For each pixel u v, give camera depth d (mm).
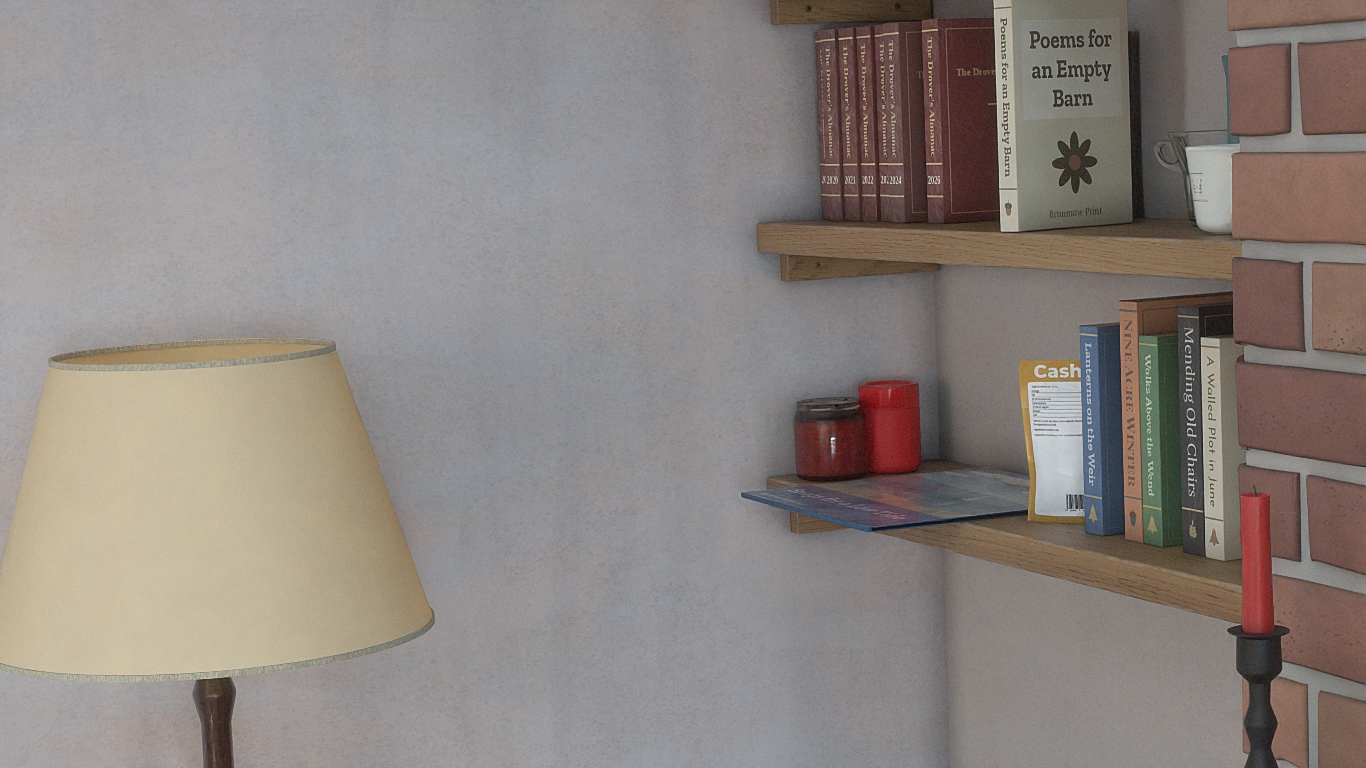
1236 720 2696
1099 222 2621
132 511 2401
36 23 2705
